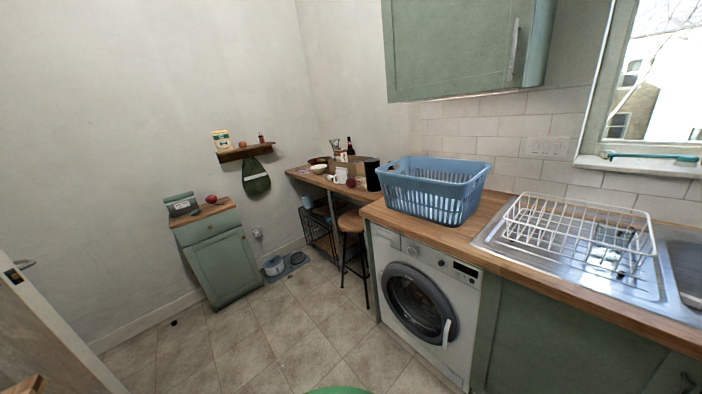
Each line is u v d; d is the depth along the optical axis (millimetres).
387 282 1189
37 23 1087
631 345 499
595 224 795
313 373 1242
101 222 1389
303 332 1486
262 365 1314
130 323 1577
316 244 2400
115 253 1462
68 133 1229
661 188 742
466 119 1155
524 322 690
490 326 785
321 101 2102
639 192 783
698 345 406
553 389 689
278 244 2277
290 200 2268
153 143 1482
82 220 1331
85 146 1281
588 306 522
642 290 529
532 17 632
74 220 1309
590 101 874
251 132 1886
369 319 1520
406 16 911
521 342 721
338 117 1987
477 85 794
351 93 1756
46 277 1276
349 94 1777
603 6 712
